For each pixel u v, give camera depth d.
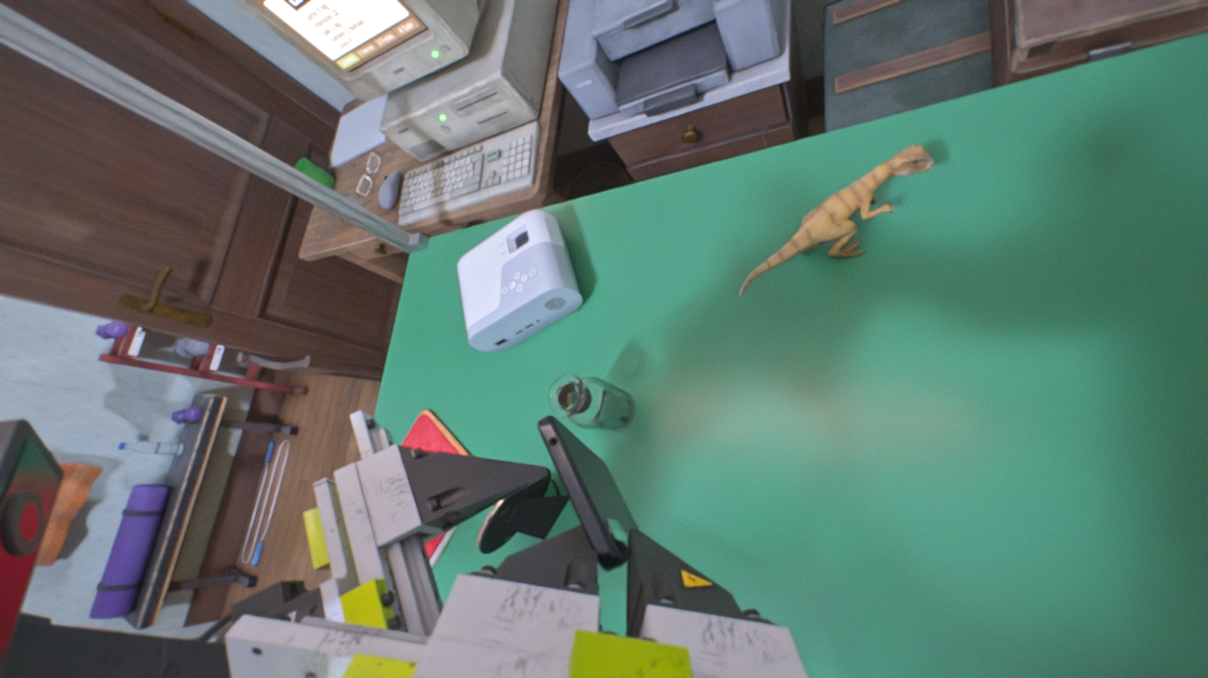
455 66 0.974
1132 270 0.395
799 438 0.493
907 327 0.470
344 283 1.811
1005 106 0.479
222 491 2.485
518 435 0.693
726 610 0.138
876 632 0.417
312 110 1.724
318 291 1.720
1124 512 0.360
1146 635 0.338
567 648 0.114
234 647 0.115
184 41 1.412
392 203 1.190
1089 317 0.401
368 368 1.051
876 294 0.493
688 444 0.554
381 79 0.955
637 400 0.606
